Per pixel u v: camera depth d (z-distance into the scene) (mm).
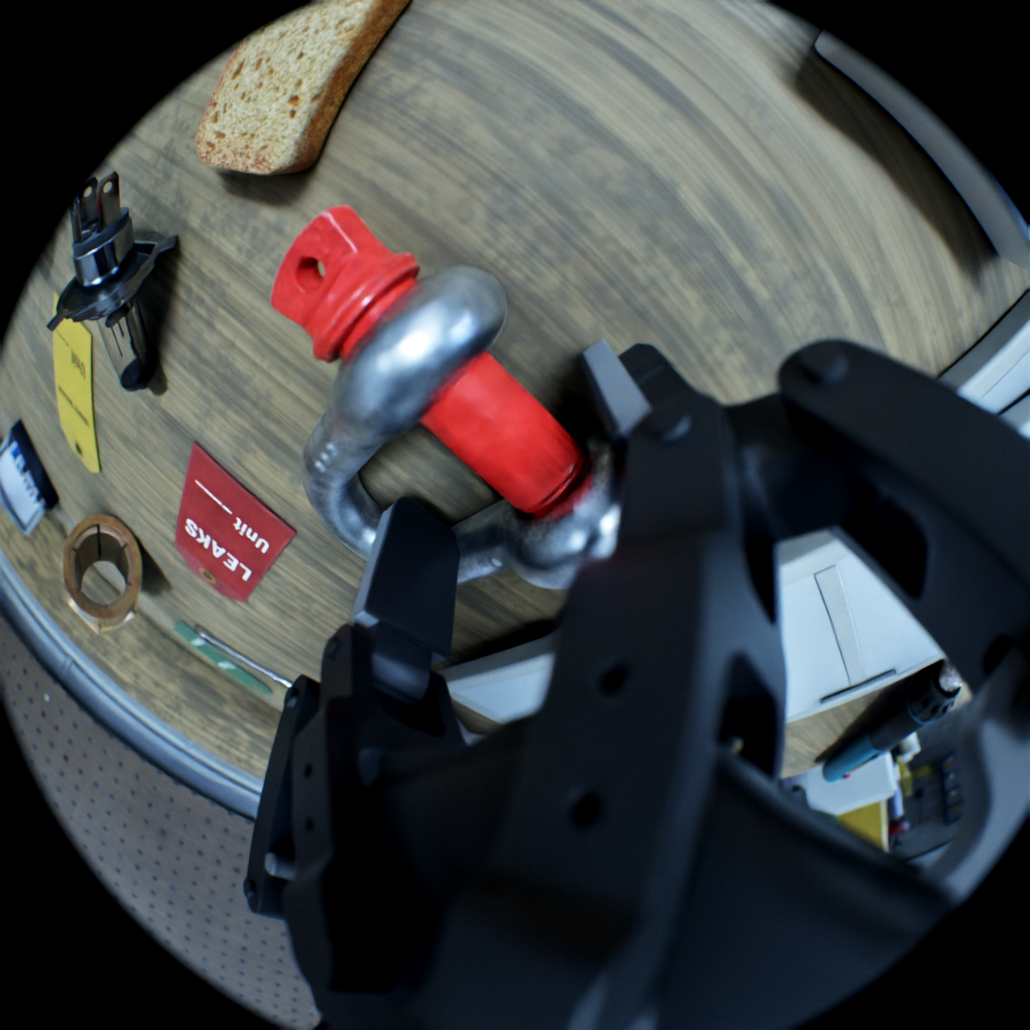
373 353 56
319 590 180
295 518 145
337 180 63
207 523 156
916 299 60
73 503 188
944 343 64
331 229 52
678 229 67
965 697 224
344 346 64
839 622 112
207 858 237
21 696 120
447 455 116
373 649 73
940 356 67
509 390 75
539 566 82
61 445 138
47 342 80
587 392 98
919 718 161
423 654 83
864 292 65
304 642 229
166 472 139
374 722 56
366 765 53
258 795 358
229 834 281
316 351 62
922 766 5308
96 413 116
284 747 64
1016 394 54
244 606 214
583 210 68
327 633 212
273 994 142
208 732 328
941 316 59
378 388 58
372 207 69
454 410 71
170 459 132
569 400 100
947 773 4811
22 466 135
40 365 89
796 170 50
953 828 3622
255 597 201
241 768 337
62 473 161
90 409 112
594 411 101
